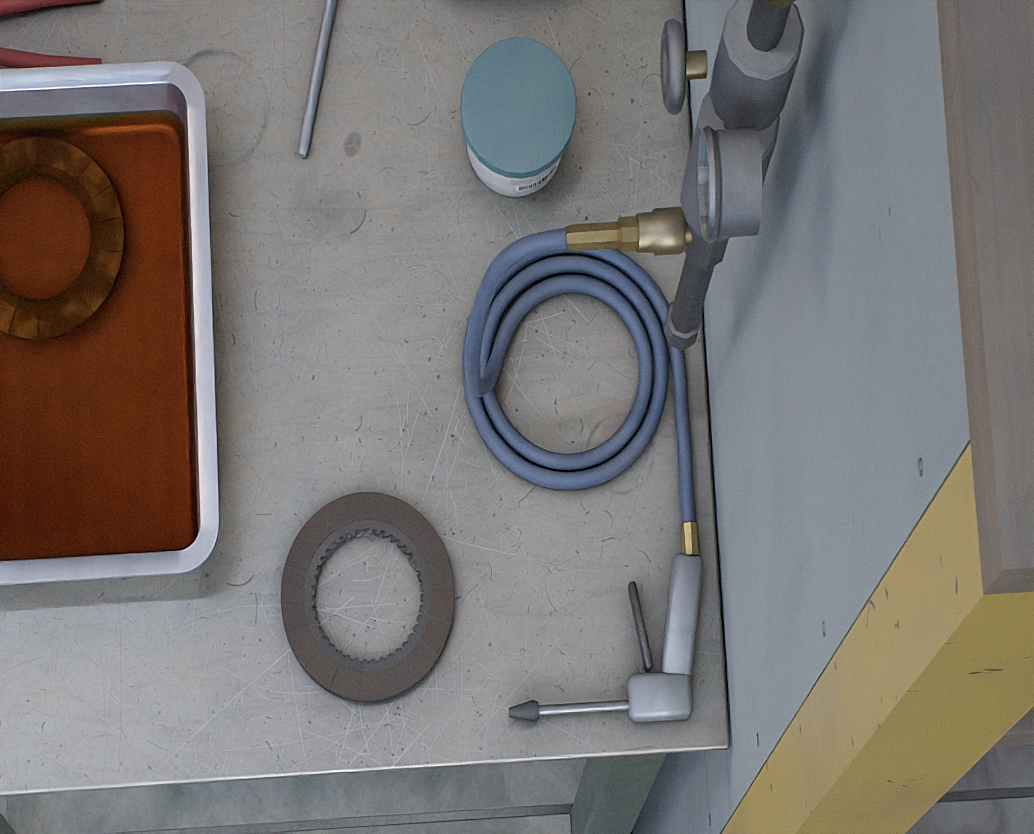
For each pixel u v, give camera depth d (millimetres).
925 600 1308
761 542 1845
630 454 2068
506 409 2087
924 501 1301
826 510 1578
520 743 2038
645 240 1756
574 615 2057
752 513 1883
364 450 2081
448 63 2139
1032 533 1150
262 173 2122
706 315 2092
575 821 2666
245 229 2114
